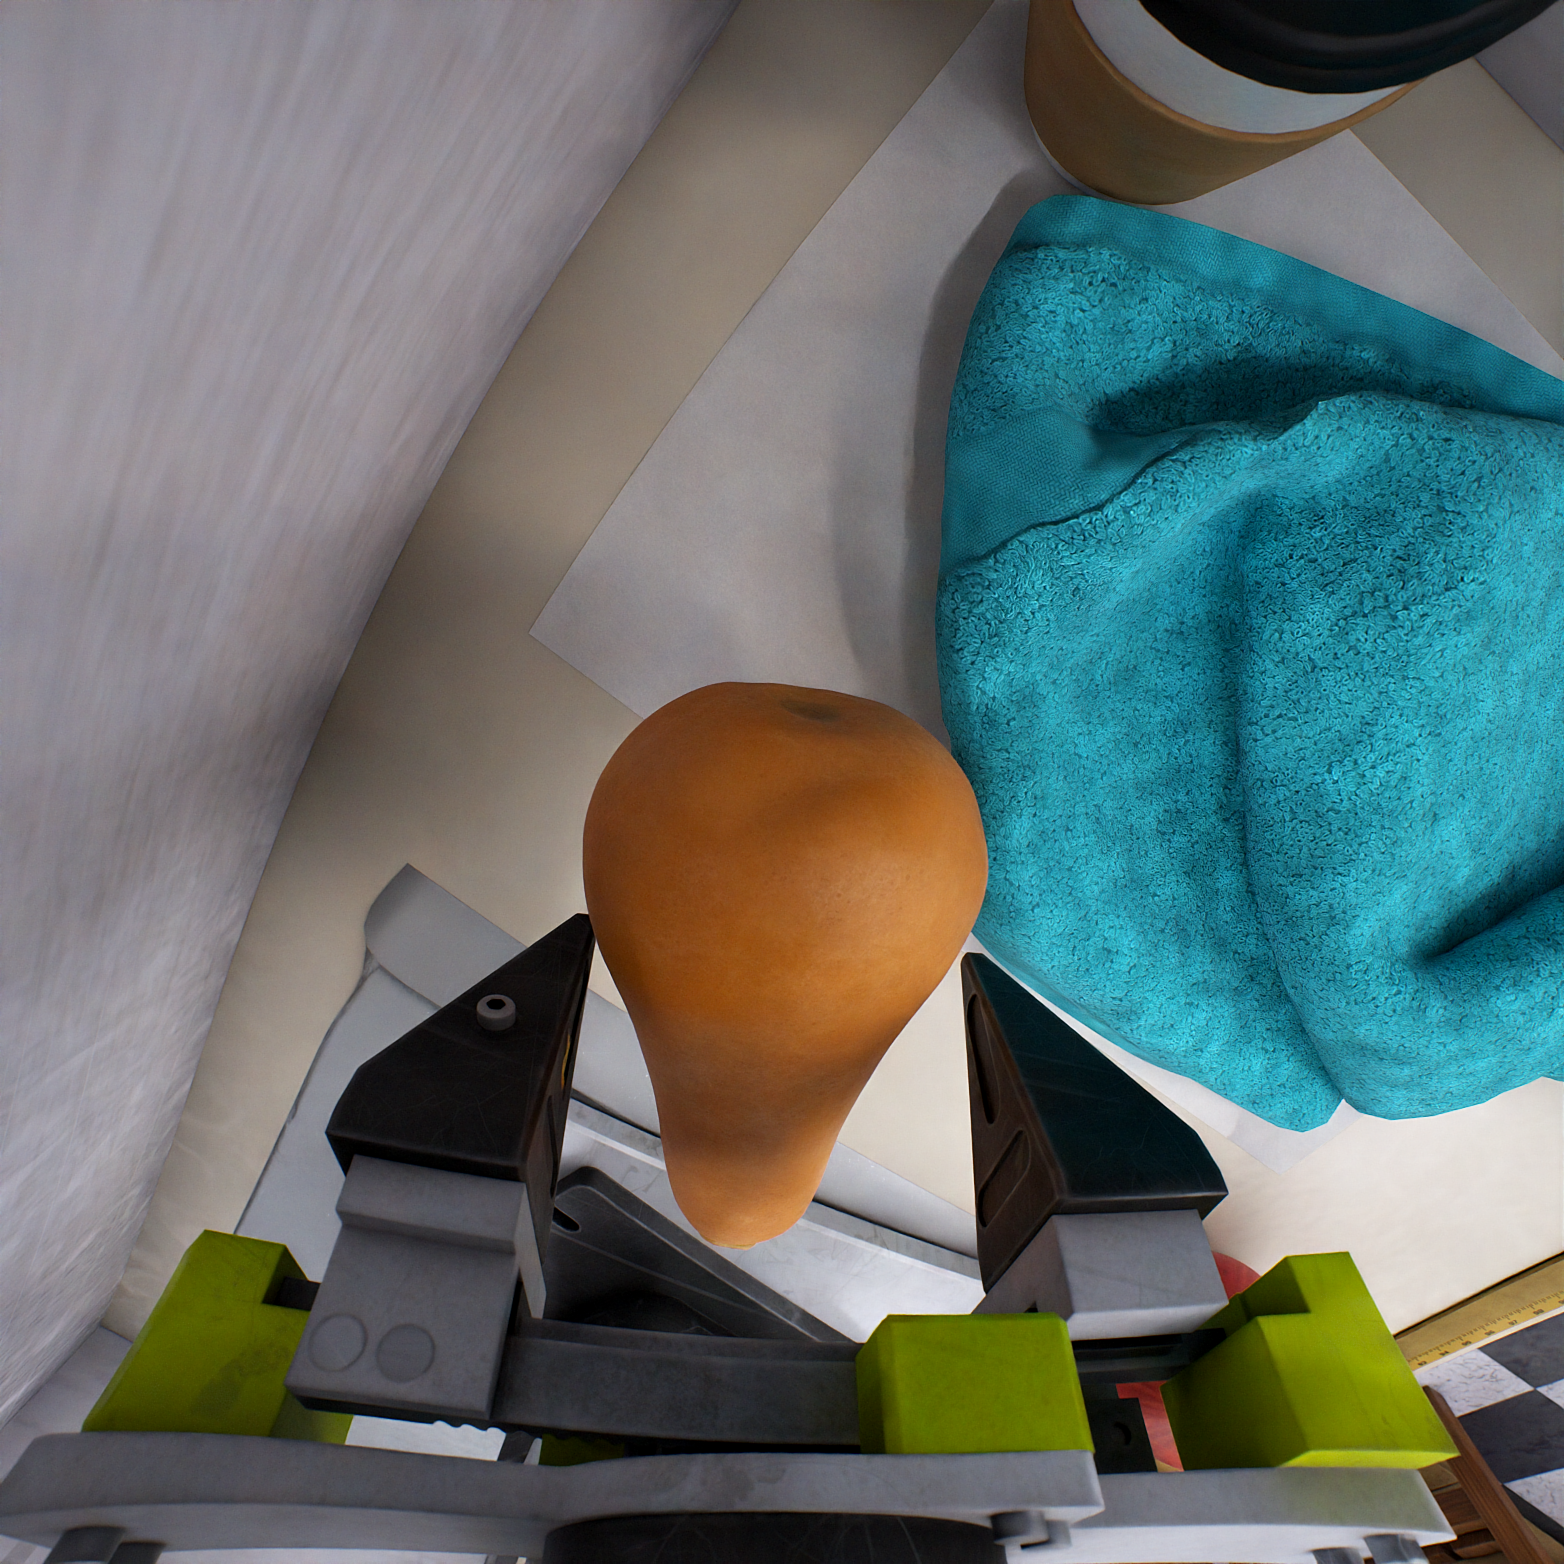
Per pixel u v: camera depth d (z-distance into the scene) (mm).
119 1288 387
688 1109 139
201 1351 82
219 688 159
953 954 131
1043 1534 68
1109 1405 105
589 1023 256
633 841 119
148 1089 254
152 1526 74
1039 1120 114
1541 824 177
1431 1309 273
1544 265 149
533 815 230
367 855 243
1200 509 145
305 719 214
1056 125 125
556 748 221
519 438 192
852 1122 259
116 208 73
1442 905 175
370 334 129
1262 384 158
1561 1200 245
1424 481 135
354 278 114
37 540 90
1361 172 147
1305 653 154
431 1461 74
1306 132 92
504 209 137
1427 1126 239
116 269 77
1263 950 206
